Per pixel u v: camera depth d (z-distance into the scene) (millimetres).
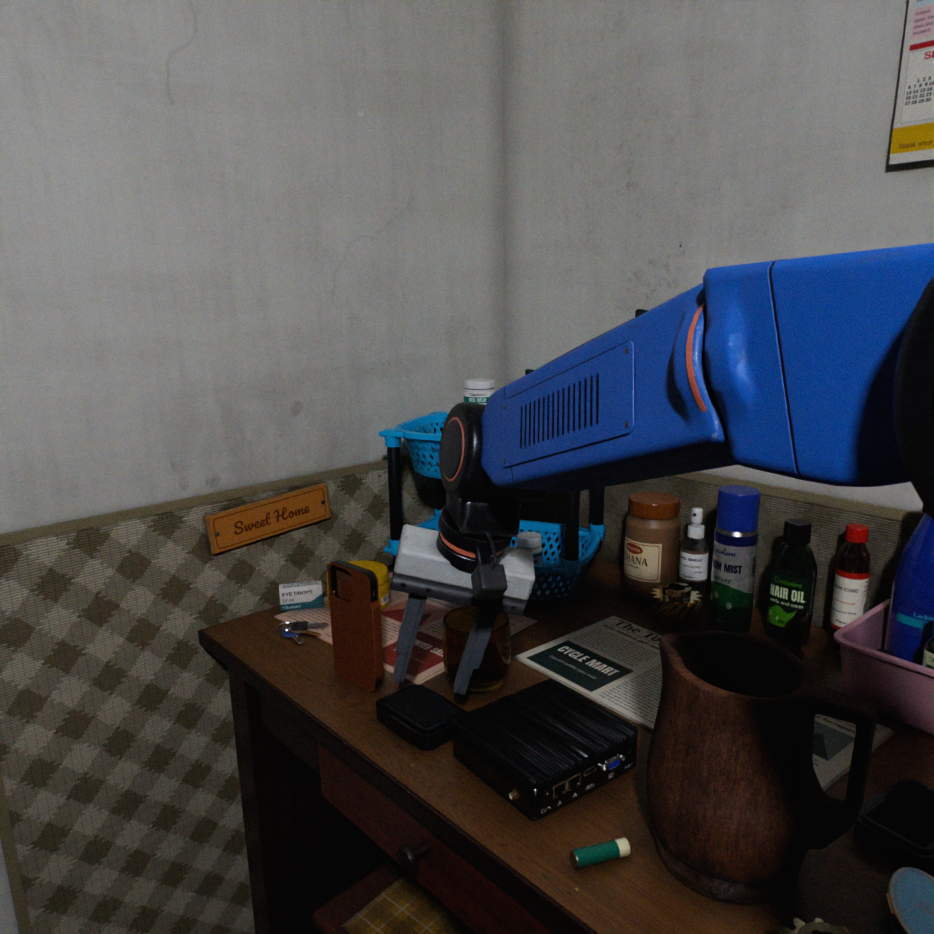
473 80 1268
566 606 1117
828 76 924
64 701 995
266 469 1138
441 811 684
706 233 1079
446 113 1244
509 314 1396
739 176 1028
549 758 688
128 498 1011
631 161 1149
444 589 712
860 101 903
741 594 999
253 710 1051
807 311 292
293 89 1065
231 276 1052
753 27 980
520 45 1268
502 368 1427
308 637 1033
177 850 1142
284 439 1150
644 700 855
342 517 1237
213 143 1005
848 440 281
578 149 1217
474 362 1378
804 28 935
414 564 698
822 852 626
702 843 560
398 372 1269
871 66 888
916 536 839
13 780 970
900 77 855
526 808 667
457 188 1285
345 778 843
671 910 571
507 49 1290
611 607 1111
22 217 877
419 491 1336
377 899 1136
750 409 325
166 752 1103
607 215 1198
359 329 1204
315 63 1080
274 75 1044
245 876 1232
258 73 1029
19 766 972
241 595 1140
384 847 803
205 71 983
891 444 265
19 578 934
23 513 931
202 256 1021
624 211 1174
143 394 1001
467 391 1150
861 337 271
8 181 862
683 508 1181
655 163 1119
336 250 1153
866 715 522
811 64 936
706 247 1082
